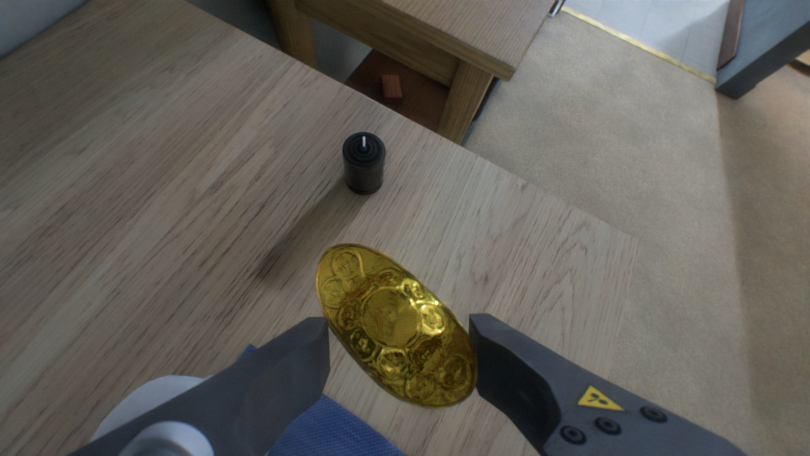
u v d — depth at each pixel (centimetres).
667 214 124.4
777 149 144.0
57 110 29.1
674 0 174.5
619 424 7.7
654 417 7.8
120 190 27.2
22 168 26.9
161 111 30.3
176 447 5.8
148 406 16.0
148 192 27.4
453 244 29.1
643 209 123.9
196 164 28.8
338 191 29.6
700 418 99.1
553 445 7.1
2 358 22.2
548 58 146.9
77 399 21.9
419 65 47.4
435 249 28.7
